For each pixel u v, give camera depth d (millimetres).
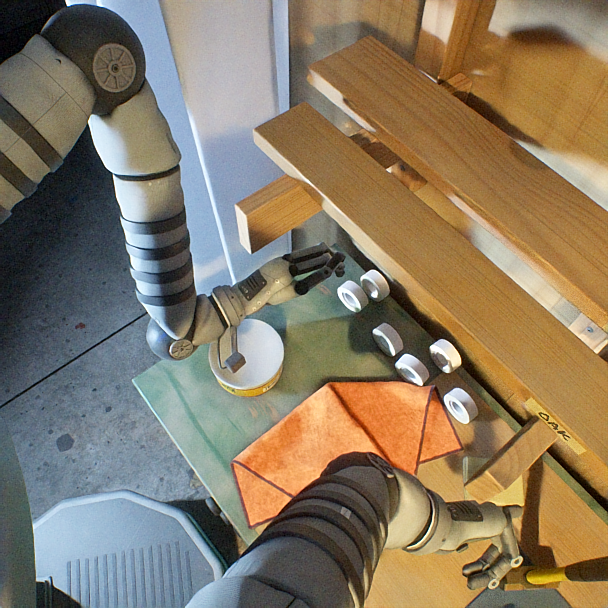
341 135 488
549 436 374
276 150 478
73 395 1728
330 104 799
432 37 522
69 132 494
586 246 433
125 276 1955
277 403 839
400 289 953
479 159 478
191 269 694
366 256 986
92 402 1718
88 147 2269
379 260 439
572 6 431
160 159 578
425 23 519
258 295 757
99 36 476
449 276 416
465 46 537
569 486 785
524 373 377
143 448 1651
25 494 636
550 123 514
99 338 1831
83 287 1928
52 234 2041
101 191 2151
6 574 540
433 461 799
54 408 1705
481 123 501
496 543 605
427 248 428
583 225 444
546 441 372
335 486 401
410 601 706
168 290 675
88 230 2054
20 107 459
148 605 1211
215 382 854
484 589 713
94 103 501
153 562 1257
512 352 385
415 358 825
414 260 422
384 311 924
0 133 455
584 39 439
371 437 810
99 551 1265
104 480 1600
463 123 500
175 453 1646
